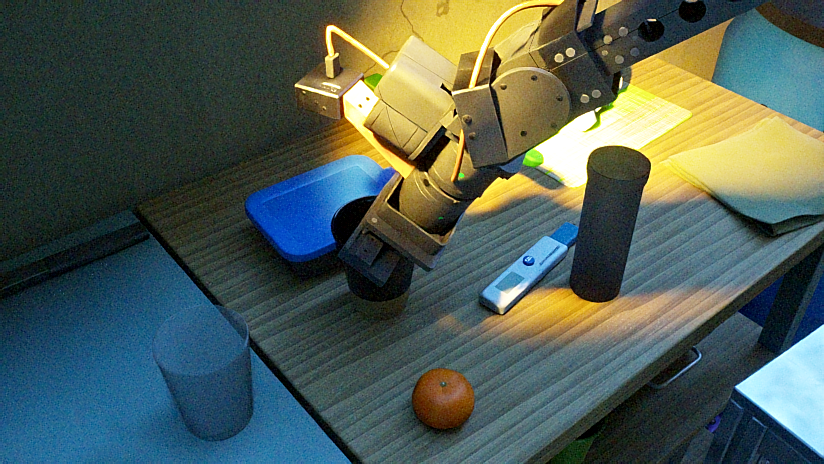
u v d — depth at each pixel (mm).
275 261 833
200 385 708
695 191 920
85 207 882
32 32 751
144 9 810
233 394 700
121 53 818
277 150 991
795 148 961
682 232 864
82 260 824
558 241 836
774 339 1155
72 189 861
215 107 925
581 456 1001
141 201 926
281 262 832
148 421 679
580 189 924
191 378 714
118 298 793
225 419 680
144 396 699
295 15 932
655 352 734
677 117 1039
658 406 1093
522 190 924
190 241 859
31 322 769
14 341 750
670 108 1056
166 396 699
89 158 855
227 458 650
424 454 652
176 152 922
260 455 652
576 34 505
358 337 751
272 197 839
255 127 978
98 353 738
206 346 744
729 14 485
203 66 888
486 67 560
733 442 751
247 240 859
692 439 1295
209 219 887
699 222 877
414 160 643
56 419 681
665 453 1036
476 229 871
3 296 792
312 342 746
